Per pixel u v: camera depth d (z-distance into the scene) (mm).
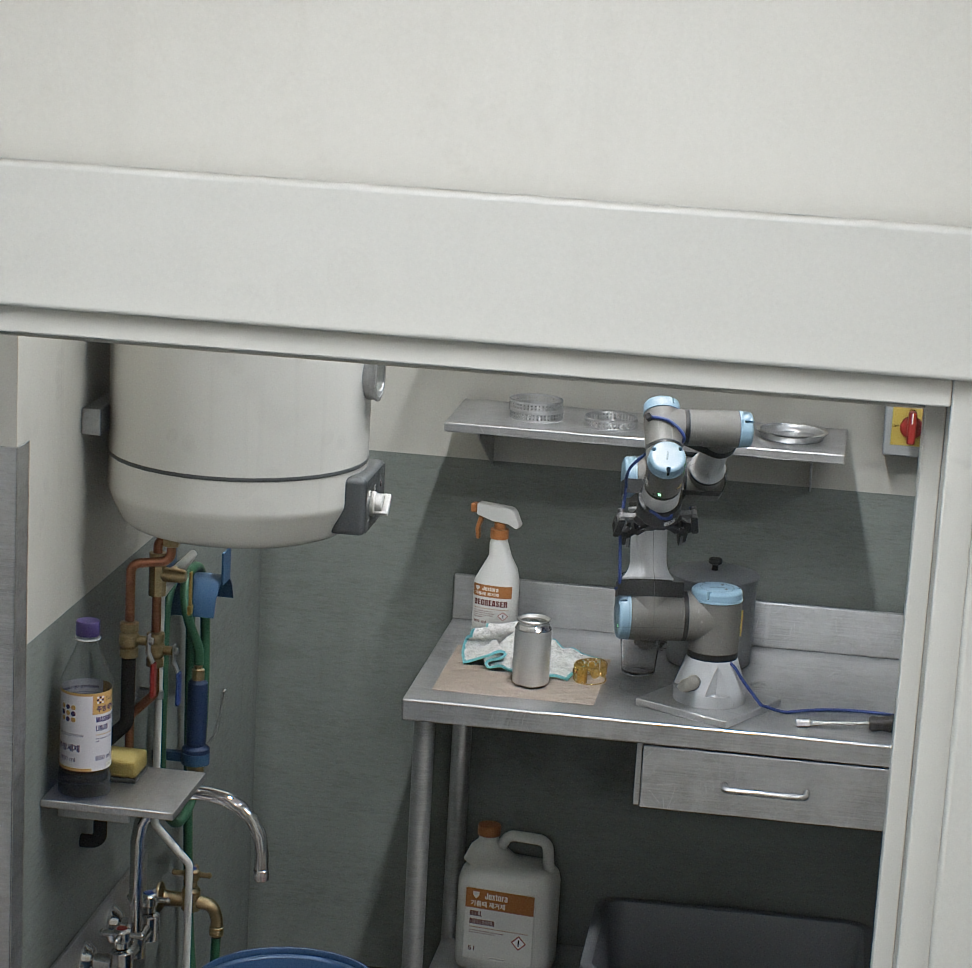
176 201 1174
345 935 5280
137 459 3805
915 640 1225
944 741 1188
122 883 4278
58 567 3800
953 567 1170
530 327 1163
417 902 4677
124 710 3973
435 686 4643
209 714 4812
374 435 5042
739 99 1139
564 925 5206
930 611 1182
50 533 3747
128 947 4078
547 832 5168
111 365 3863
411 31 1153
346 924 5275
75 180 1179
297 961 4141
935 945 1199
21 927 3769
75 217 1183
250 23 1163
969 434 1156
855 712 4627
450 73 1155
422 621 5110
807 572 4975
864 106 1131
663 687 4668
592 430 4760
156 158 1183
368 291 1171
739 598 4553
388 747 5178
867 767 4476
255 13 1162
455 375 4992
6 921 3718
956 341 1137
